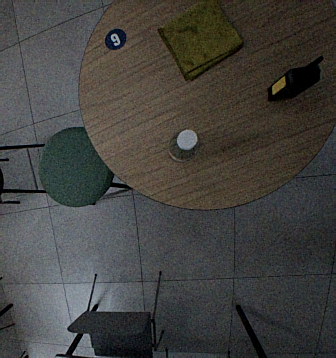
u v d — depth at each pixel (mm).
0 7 1516
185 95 536
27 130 1770
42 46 1523
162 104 562
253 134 510
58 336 2290
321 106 436
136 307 1911
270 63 447
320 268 1340
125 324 1204
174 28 479
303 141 473
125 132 617
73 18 1394
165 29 483
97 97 611
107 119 622
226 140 537
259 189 543
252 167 534
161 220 1641
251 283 1539
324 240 1287
